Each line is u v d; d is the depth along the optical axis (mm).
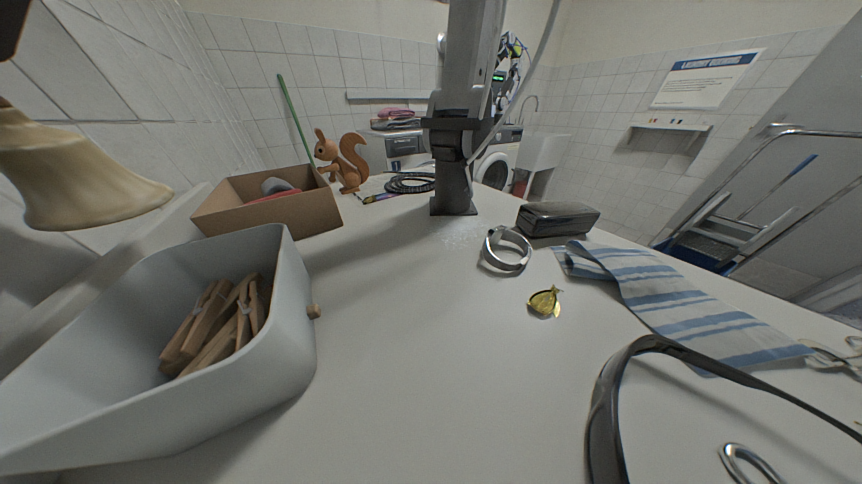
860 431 99
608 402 100
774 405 111
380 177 546
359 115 1337
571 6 1732
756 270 1242
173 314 140
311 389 129
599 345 149
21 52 175
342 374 137
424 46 1306
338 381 134
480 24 197
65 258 154
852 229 933
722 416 109
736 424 106
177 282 152
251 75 963
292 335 109
